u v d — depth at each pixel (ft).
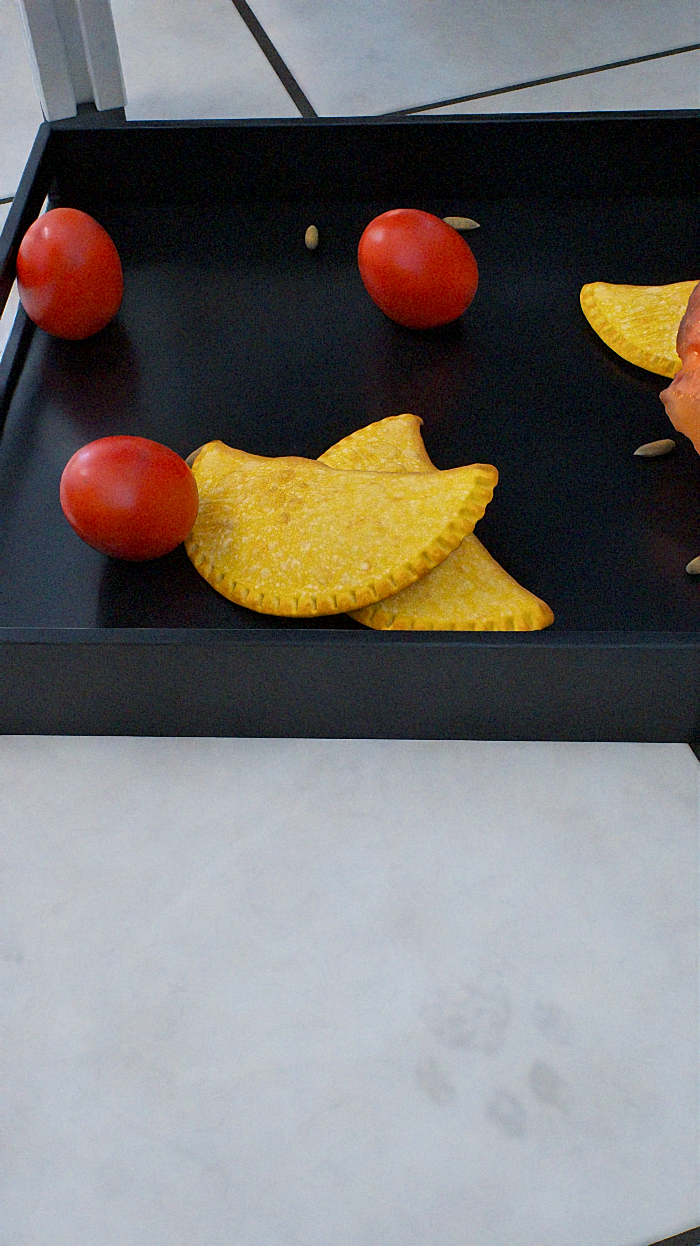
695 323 1.988
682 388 1.949
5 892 1.716
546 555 1.985
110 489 1.846
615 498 2.051
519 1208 1.446
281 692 1.773
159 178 2.566
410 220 2.181
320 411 2.208
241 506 1.976
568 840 1.723
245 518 1.960
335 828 1.751
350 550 1.878
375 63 2.967
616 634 1.690
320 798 1.781
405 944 1.644
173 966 1.641
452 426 2.170
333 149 2.505
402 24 3.070
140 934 1.670
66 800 1.799
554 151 2.486
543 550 1.991
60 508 2.096
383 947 1.643
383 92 2.890
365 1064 1.552
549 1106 1.512
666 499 2.044
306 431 2.179
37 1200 1.476
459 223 2.489
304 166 2.533
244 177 2.555
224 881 1.711
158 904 1.695
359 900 1.684
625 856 1.705
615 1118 1.500
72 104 2.736
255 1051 1.569
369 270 2.203
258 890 1.700
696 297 2.016
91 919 1.686
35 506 2.101
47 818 1.783
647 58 2.930
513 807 1.758
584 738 1.810
